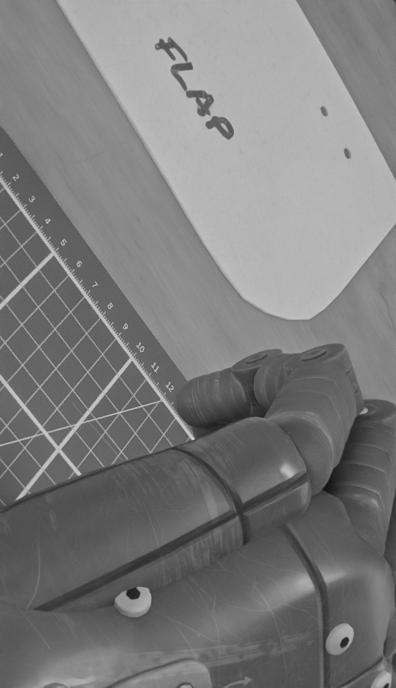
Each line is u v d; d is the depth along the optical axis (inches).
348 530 6.18
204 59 16.22
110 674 5.24
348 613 6.06
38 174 13.22
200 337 15.00
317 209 17.78
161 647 5.41
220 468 5.79
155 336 14.32
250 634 5.64
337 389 6.94
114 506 5.55
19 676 4.97
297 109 17.95
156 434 13.87
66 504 5.56
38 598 5.23
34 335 12.62
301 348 16.77
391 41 21.52
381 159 19.86
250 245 16.18
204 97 16.01
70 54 14.04
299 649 5.87
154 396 13.97
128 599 5.42
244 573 5.74
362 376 17.97
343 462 7.17
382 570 6.24
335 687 6.18
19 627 5.11
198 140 15.71
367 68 20.38
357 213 18.76
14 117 13.07
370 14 21.07
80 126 13.94
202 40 16.28
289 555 5.87
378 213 19.34
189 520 5.61
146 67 15.12
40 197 13.07
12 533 5.41
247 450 5.89
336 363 7.34
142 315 14.20
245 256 16.03
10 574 5.24
